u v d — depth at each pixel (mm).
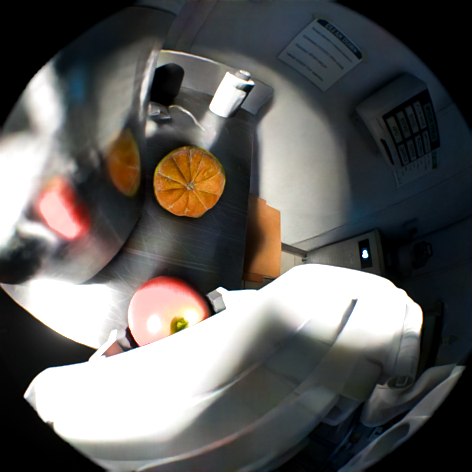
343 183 541
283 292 72
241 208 205
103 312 97
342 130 316
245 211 207
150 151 162
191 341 51
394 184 414
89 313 88
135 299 83
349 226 875
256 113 343
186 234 160
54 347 305
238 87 185
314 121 324
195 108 228
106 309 100
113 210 72
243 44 132
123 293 113
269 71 204
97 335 85
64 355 338
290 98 273
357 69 102
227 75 167
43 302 56
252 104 298
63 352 344
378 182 453
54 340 331
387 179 412
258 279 546
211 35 102
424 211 437
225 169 212
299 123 347
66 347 381
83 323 81
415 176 297
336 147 388
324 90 212
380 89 109
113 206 70
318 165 492
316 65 148
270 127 385
